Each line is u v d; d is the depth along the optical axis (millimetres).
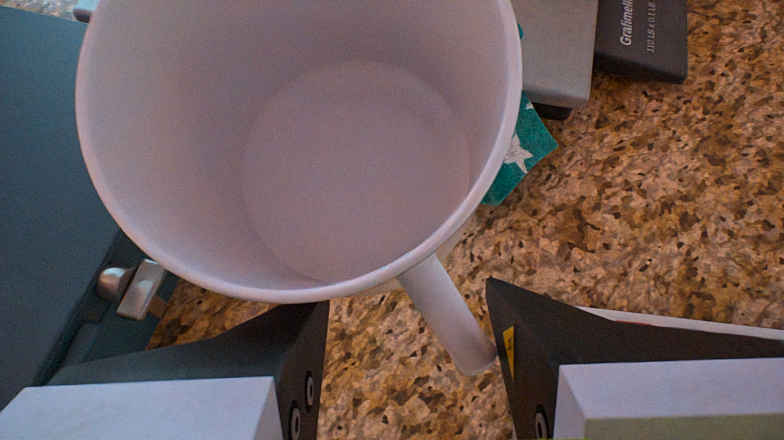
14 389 191
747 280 275
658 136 317
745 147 312
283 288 99
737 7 364
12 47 266
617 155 311
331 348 263
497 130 97
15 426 71
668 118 323
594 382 73
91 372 85
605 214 294
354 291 91
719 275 276
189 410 72
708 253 282
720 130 318
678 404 69
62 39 268
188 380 78
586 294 273
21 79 257
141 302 212
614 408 68
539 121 285
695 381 72
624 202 297
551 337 90
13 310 204
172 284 271
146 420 71
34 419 72
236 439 67
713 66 340
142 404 74
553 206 297
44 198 226
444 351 261
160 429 69
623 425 67
